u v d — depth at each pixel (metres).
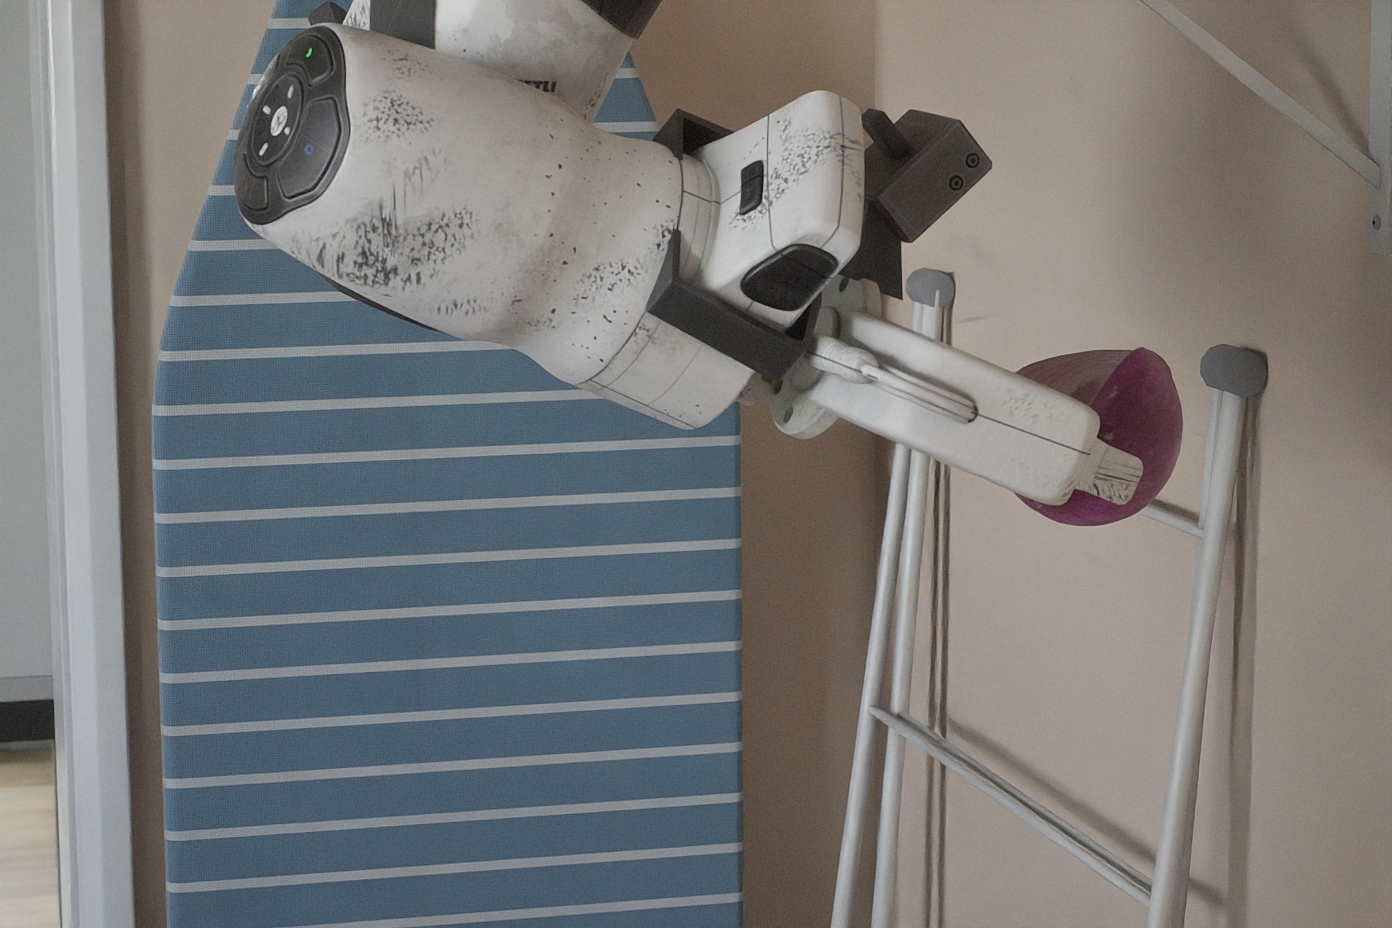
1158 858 1.700
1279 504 1.664
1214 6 1.716
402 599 2.144
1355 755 1.591
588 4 1.161
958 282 2.138
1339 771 1.609
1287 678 1.664
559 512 2.161
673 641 2.192
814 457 2.320
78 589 2.198
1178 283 1.780
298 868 2.153
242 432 2.104
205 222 2.082
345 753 2.149
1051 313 1.972
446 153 1.083
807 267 1.103
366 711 2.149
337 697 2.143
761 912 2.355
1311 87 1.606
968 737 2.158
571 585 2.170
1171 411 1.208
